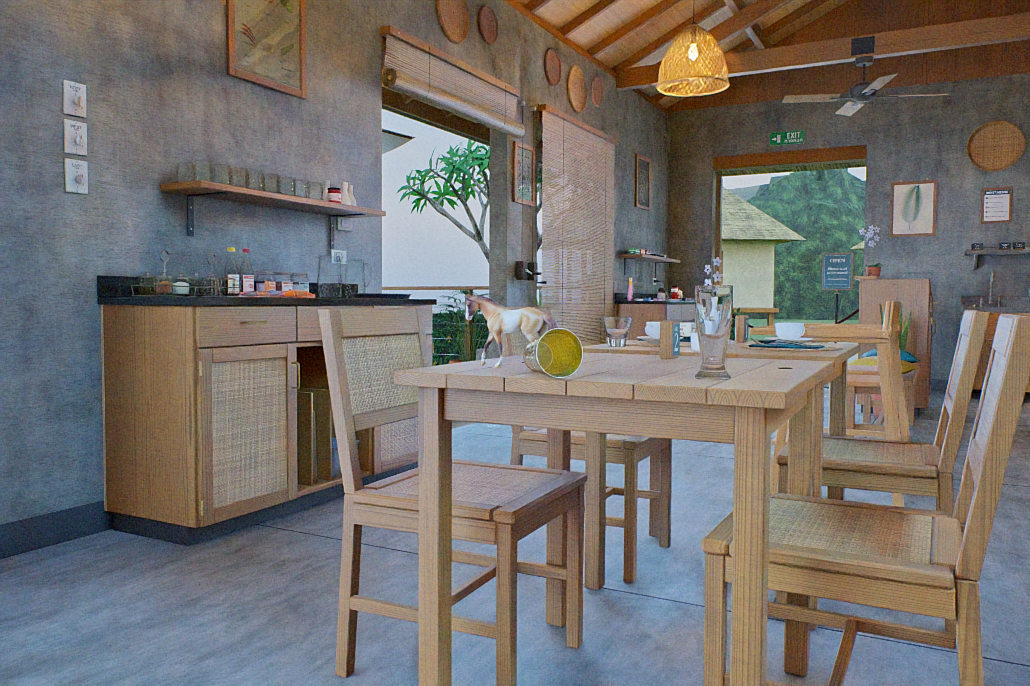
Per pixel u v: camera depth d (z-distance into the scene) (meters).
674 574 2.629
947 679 1.904
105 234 3.061
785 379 1.469
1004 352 1.307
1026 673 1.937
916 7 8.106
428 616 1.629
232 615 2.269
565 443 2.175
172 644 2.077
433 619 1.624
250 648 2.055
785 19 8.177
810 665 1.974
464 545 2.930
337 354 1.877
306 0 3.987
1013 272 7.812
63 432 2.934
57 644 2.073
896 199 8.256
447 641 1.648
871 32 8.318
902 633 1.716
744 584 1.338
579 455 2.609
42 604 2.344
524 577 2.593
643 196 8.536
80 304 2.979
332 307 3.437
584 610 2.319
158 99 3.252
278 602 2.369
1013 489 3.856
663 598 2.414
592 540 2.469
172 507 2.903
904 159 8.219
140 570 2.642
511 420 1.539
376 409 1.991
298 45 3.934
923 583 1.318
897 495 3.347
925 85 8.105
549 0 6.054
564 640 2.113
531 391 1.465
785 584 1.429
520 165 6.034
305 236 4.025
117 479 3.042
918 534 1.535
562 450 2.167
